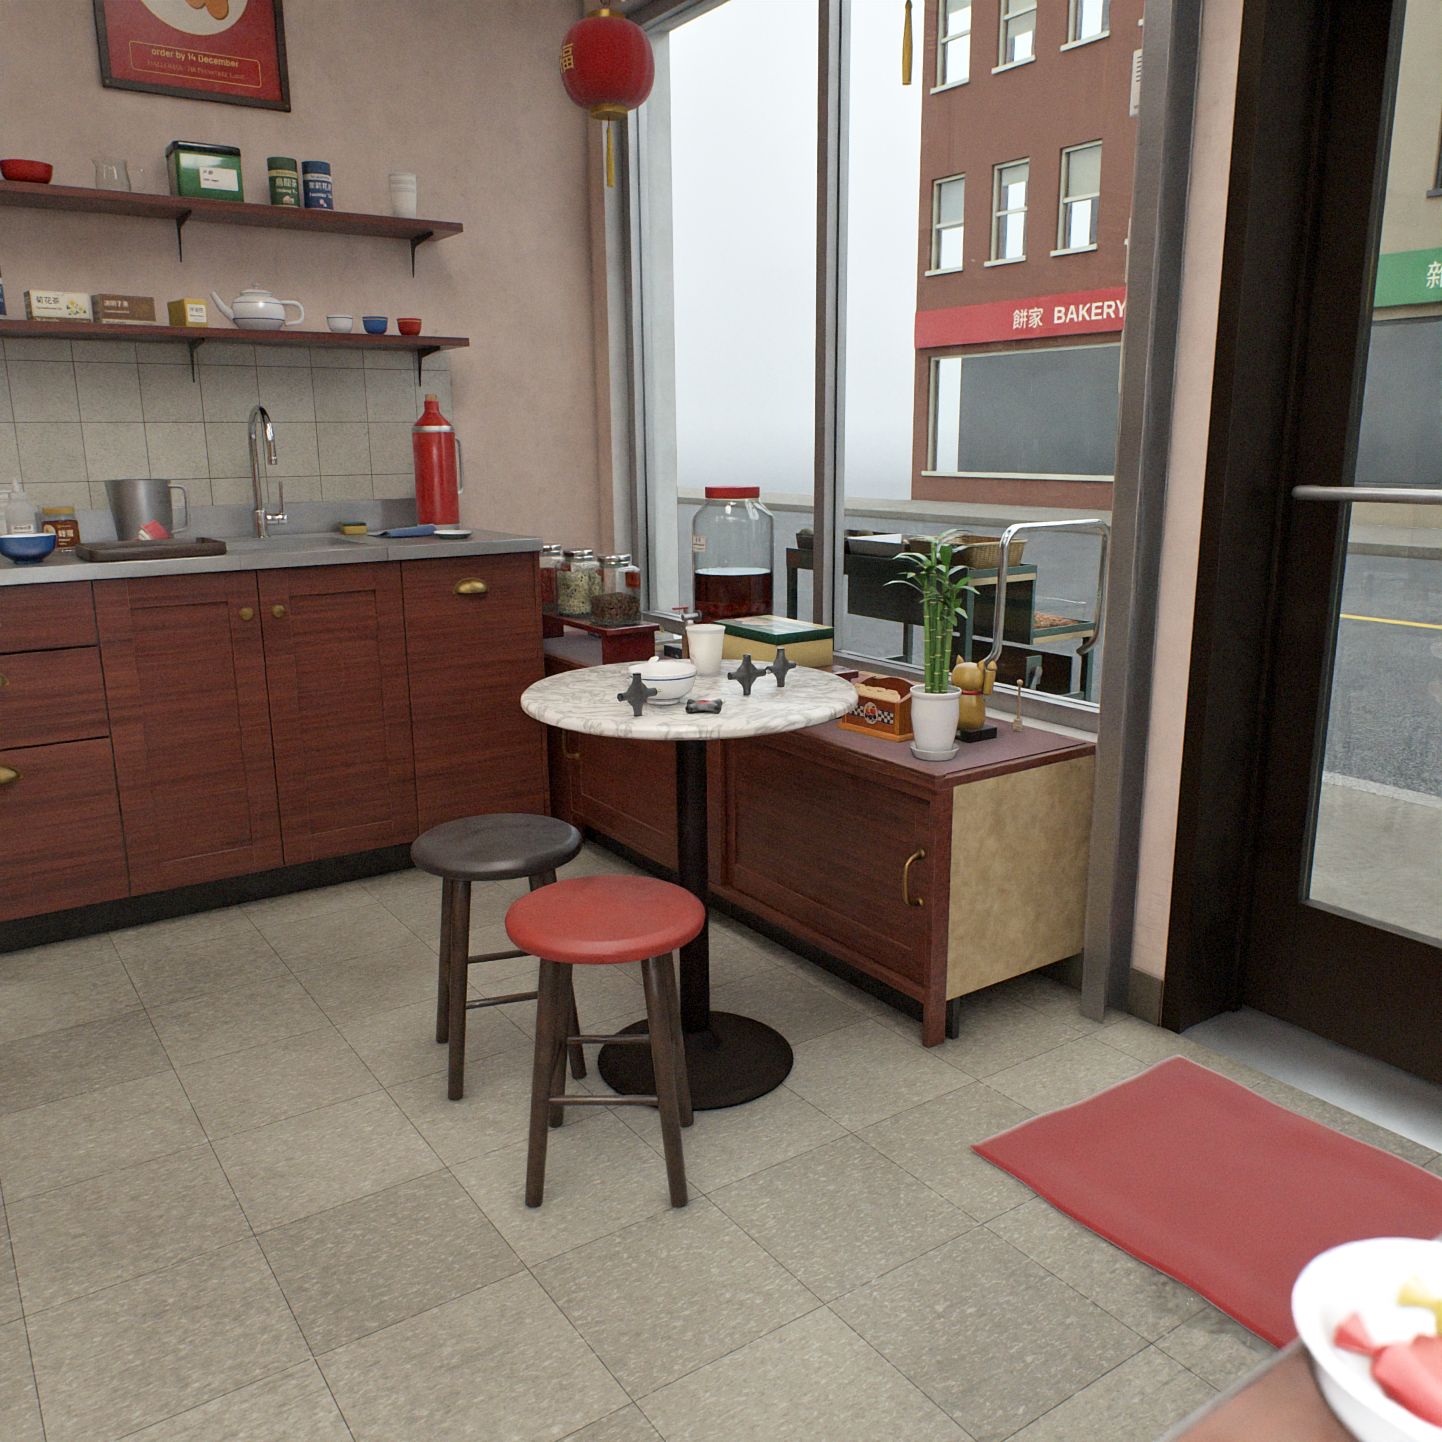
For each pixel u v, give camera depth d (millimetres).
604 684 2219
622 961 1777
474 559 3269
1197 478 2227
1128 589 2280
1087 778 2504
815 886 2668
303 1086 2262
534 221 3787
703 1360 1584
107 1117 2164
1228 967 2488
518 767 3460
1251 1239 1805
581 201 3862
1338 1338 273
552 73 3733
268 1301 1699
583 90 3242
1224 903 2435
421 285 3628
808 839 2666
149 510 3107
